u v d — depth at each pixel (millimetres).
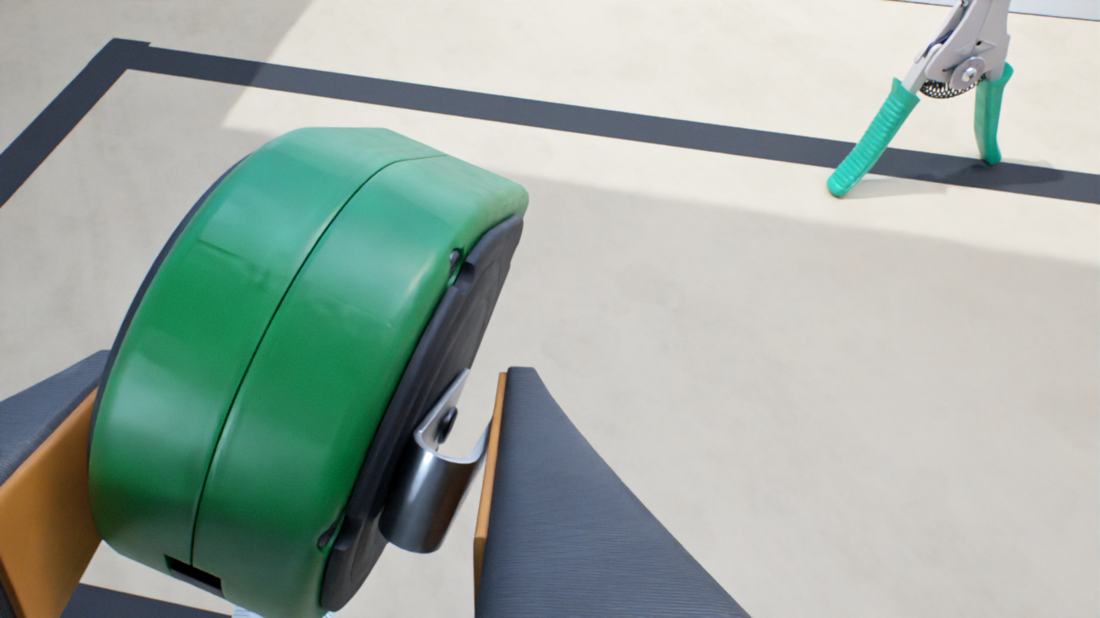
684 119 657
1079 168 620
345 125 651
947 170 619
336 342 89
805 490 451
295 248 92
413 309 92
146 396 89
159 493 92
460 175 121
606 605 77
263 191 95
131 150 630
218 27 738
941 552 429
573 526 86
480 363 504
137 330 89
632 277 550
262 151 100
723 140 640
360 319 90
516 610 76
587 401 487
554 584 79
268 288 90
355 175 101
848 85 686
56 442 99
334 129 115
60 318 526
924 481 455
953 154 631
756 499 447
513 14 754
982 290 543
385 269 93
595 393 491
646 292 541
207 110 662
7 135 641
